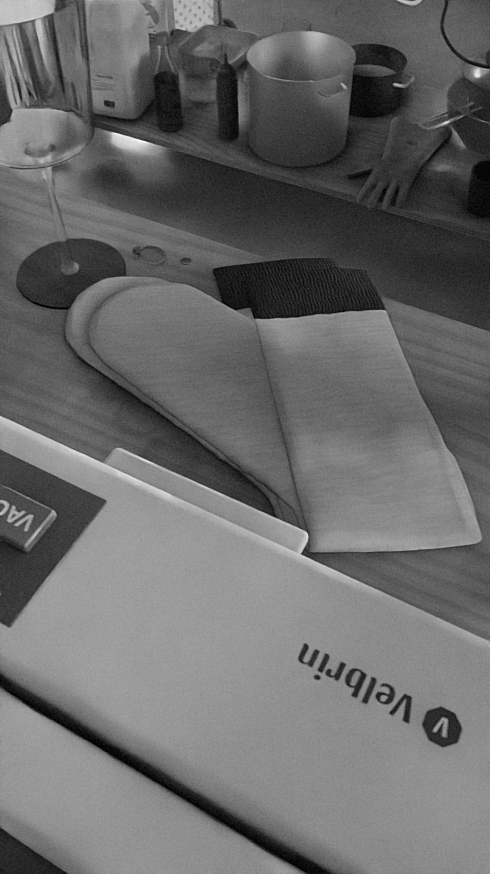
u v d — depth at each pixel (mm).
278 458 397
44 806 235
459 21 2778
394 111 1953
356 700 252
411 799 233
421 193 1720
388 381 432
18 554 289
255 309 473
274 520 308
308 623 270
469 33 2714
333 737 245
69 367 452
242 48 2151
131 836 229
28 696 268
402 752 242
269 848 257
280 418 413
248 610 274
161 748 244
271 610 273
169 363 445
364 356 446
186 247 523
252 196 2098
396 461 392
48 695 257
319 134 1734
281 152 1771
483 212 1642
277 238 1976
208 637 267
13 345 465
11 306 487
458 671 258
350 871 222
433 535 365
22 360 456
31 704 289
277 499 384
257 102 1720
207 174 2171
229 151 1846
